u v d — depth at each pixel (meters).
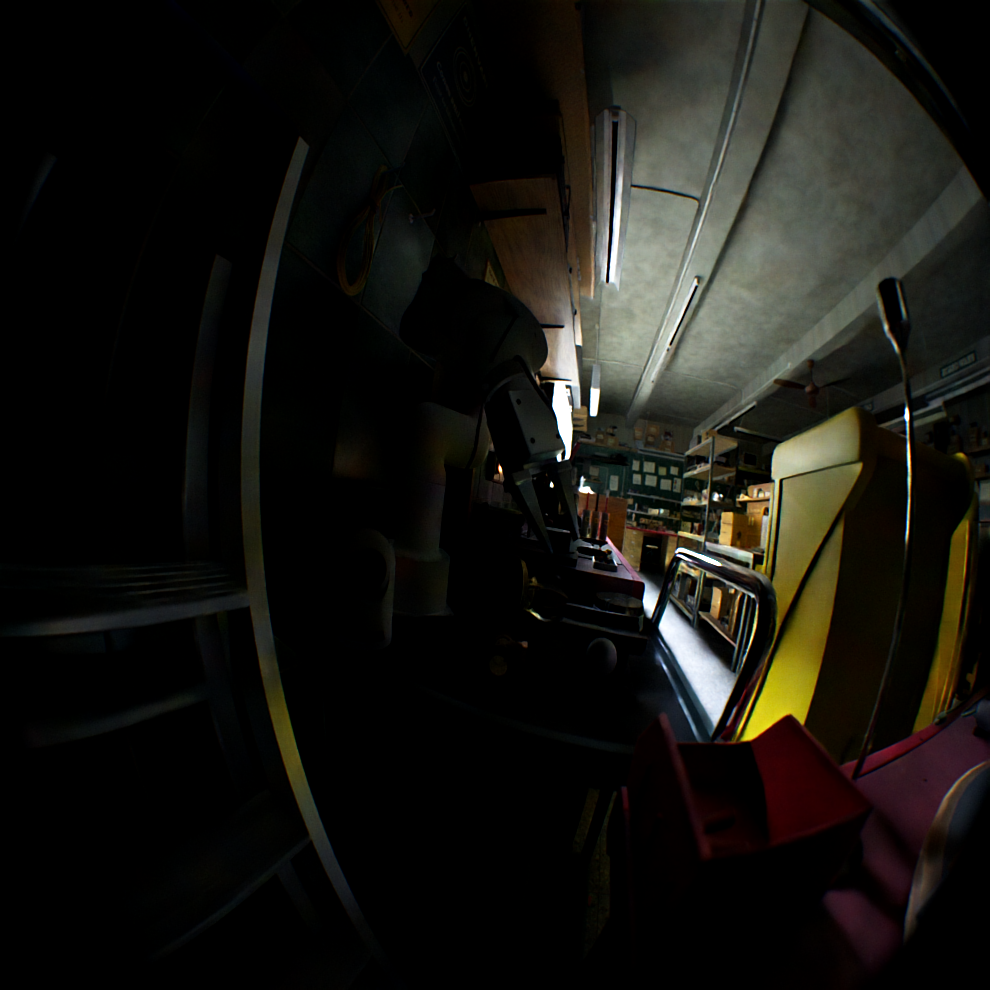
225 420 0.229
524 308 0.463
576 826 0.646
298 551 0.440
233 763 0.186
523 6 0.536
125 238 0.093
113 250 0.083
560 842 0.648
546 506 1.727
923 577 0.383
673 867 0.074
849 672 0.518
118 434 0.139
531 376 0.396
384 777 0.699
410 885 0.410
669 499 7.272
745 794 0.138
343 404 0.516
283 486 0.402
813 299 2.014
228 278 0.235
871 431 0.449
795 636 0.751
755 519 2.861
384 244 0.540
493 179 0.801
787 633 0.813
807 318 2.297
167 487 0.211
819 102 0.547
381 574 0.348
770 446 6.375
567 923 0.392
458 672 0.342
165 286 0.166
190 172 0.144
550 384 2.541
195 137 0.128
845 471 0.560
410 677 0.308
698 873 0.058
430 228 0.688
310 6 0.157
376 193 0.478
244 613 0.213
